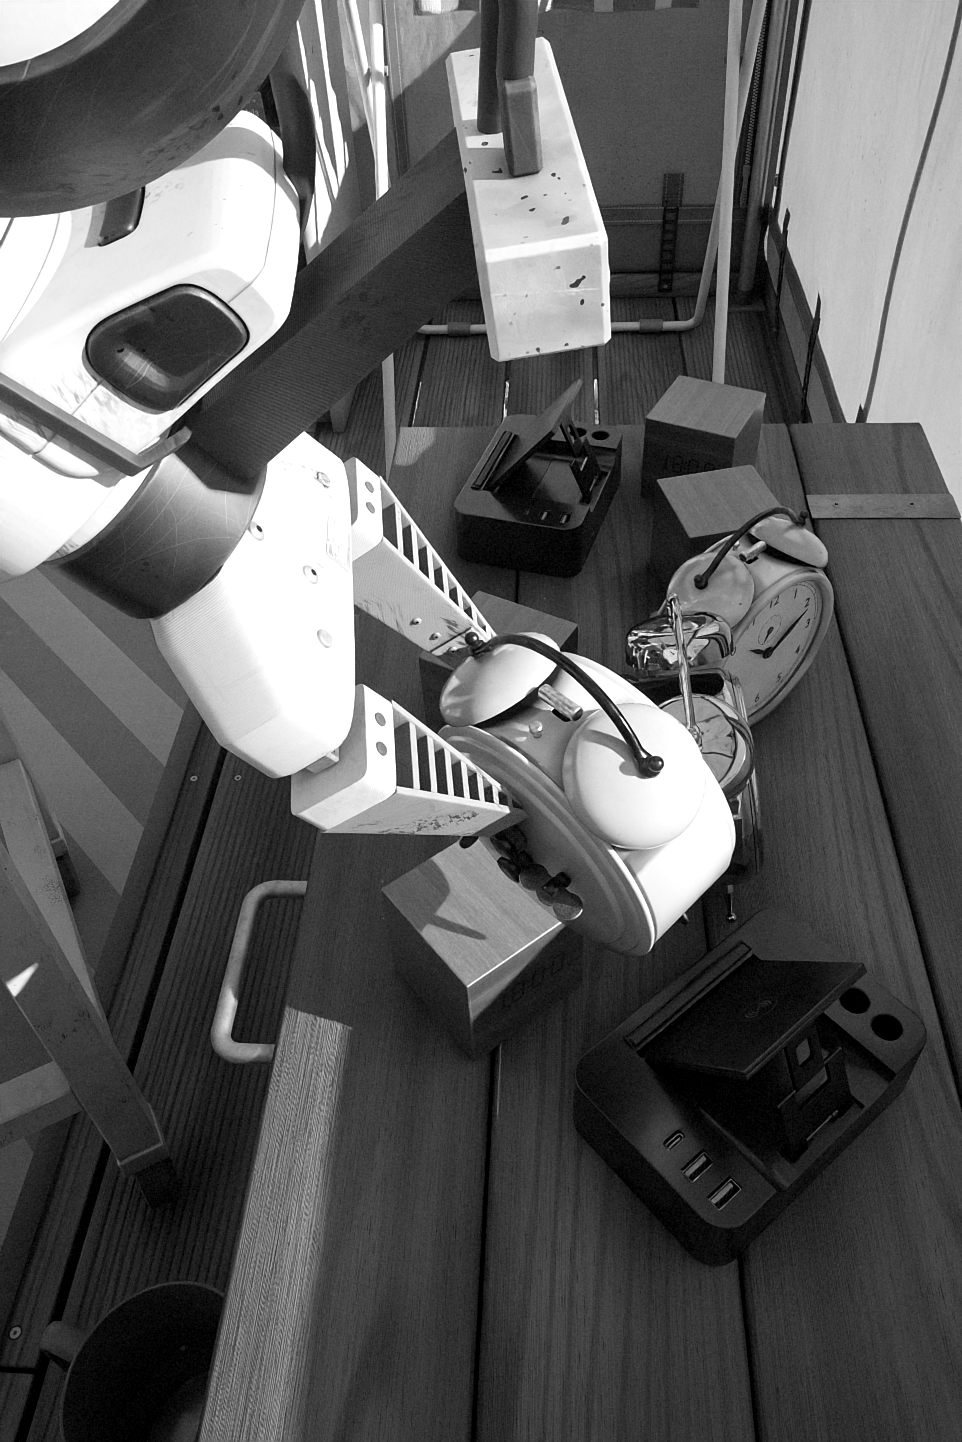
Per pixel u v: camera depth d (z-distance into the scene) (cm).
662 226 196.5
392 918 53.3
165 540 28.3
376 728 32.0
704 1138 46.2
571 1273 46.8
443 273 24.9
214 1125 98.2
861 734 67.6
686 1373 44.0
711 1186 44.9
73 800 125.2
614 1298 46.1
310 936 59.1
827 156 155.2
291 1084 53.3
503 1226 48.3
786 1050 44.7
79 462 24.8
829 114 153.5
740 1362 44.2
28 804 97.5
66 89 14.2
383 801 31.7
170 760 128.8
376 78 145.2
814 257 160.7
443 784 34.4
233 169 23.9
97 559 28.3
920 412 113.9
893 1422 42.6
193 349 23.7
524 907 51.5
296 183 25.3
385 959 57.9
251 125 25.4
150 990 108.6
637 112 184.4
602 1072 48.5
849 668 72.7
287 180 25.1
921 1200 48.3
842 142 147.4
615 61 179.0
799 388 173.4
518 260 21.4
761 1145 46.9
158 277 22.5
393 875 61.7
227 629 29.4
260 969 109.2
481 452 91.3
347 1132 51.5
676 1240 47.6
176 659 30.3
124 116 15.2
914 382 115.1
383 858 62.5
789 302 180.3
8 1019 106.1
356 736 31.7
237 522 29.2
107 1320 70.5
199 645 29.9
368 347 26.3
